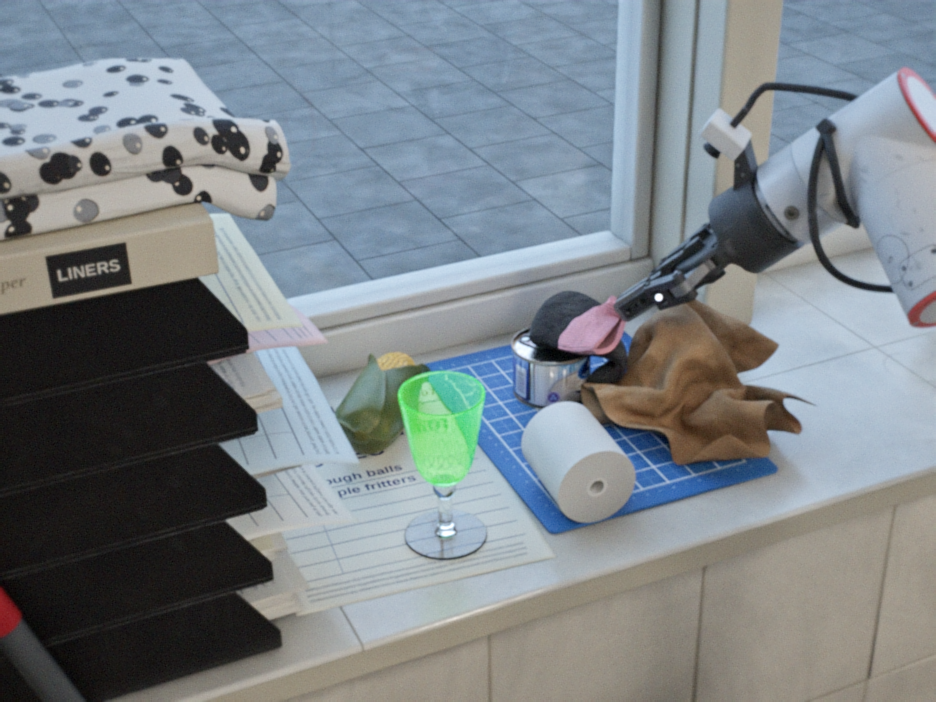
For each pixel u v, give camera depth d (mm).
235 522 1008
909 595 1307
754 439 1195
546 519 1138
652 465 1204
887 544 1261
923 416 1272
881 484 1181
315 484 1070
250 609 979
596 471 1110
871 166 1061
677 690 1226
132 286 824
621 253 1455
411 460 1223
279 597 1022
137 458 886
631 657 1181
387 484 1192
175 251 825
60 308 820
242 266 993
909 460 1210
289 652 1008
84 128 875
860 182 1070
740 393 1222
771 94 1308
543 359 1272
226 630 978
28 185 794
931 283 1017
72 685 897
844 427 1258
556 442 1128
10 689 923
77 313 826
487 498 1171
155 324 850
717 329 1265
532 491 1173
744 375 1343
